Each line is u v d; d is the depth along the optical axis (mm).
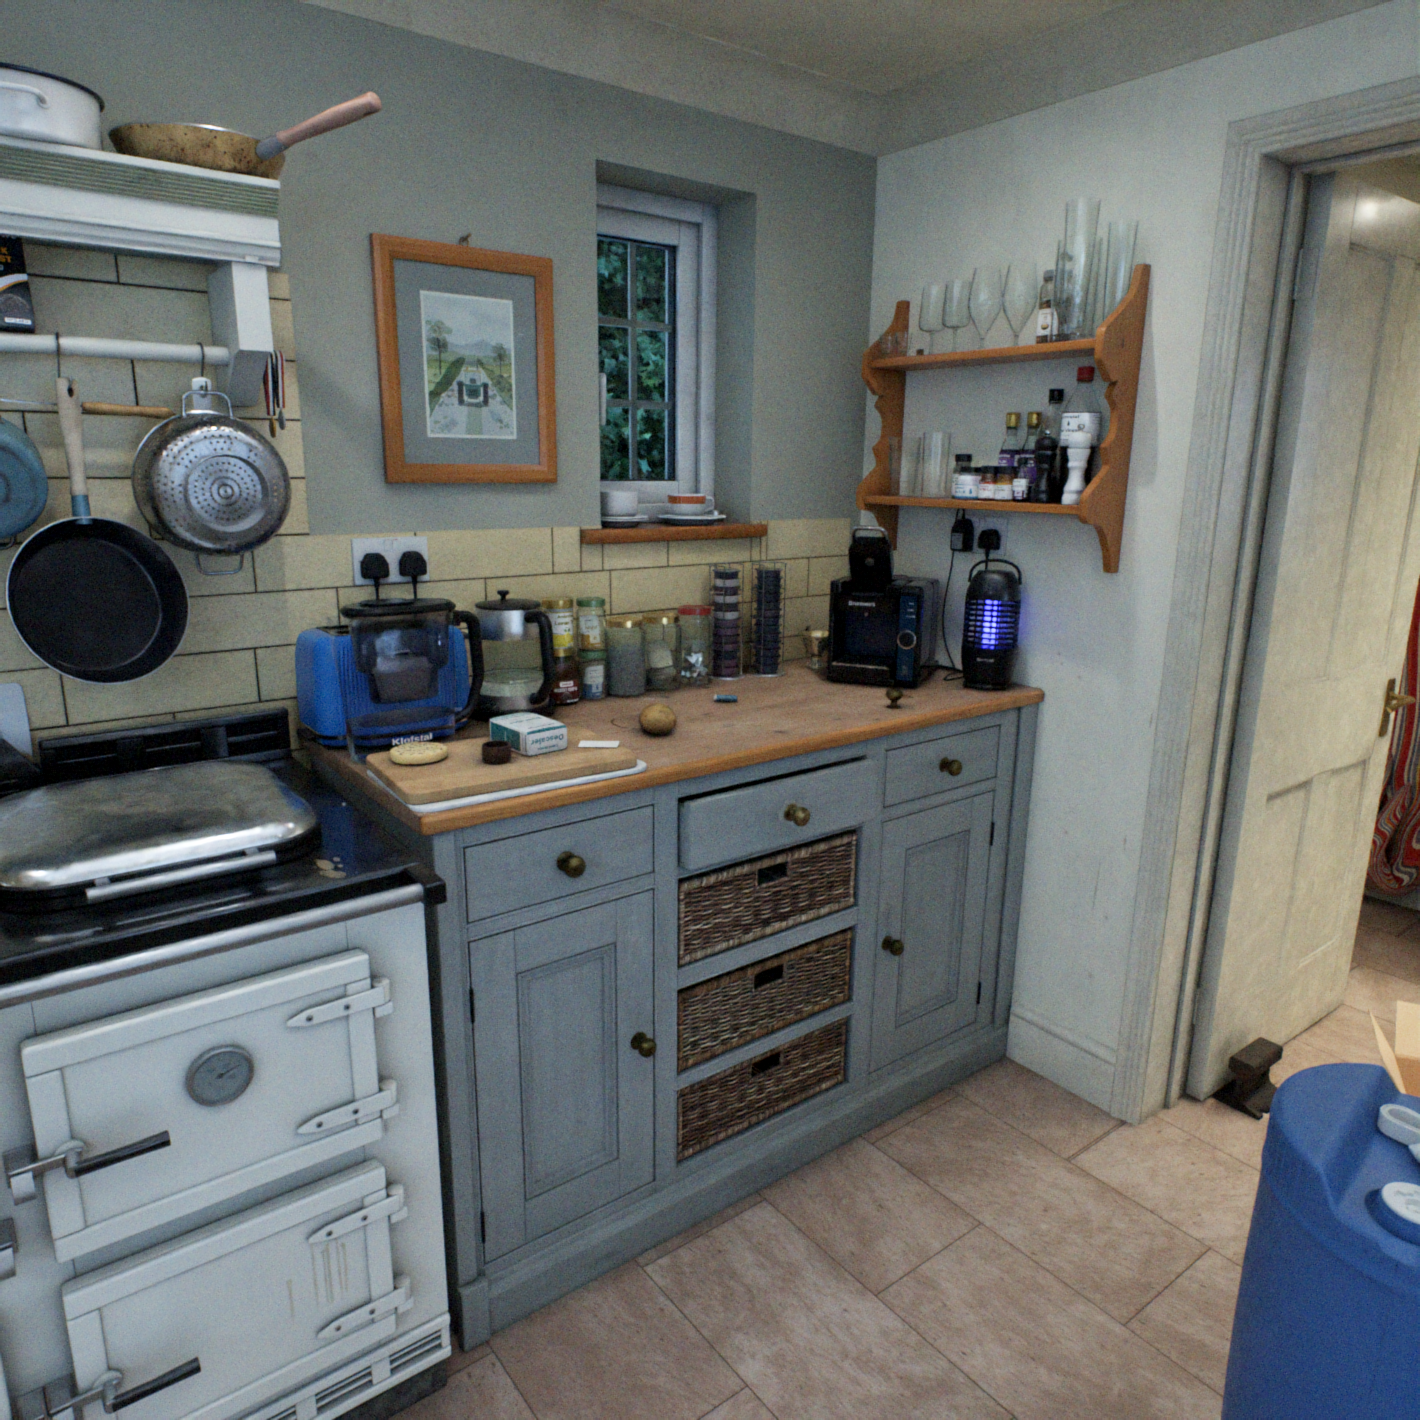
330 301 1802
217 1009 1232
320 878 1319
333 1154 1364
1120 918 2250
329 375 1826
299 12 1686
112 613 1617
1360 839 2630
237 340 1574
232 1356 1339
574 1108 1760
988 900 2387
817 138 2372
